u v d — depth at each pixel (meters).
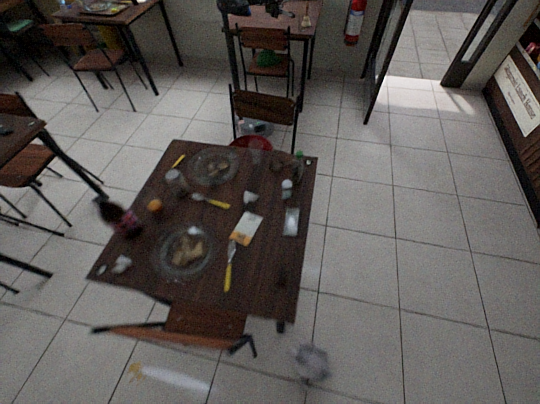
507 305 1.518
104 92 2.899
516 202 1.935
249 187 1.113
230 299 0.844
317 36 2.673
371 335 1.442
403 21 1.725
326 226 1.849
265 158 1.212
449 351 1.390
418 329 1.454
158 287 0.871
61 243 1.813
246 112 1.510
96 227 1.882
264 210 1.043
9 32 2.711
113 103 2.773
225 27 1.666
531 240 1.755
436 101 2.680
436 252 1.718
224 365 1.373
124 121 2.591
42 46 3.522
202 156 1.228
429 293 1.566
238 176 1.150
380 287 1.593
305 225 0.999
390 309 1.518
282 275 0.864
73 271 1.692
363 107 2.645
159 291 0.864
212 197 1.086
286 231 0.980
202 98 2.794
